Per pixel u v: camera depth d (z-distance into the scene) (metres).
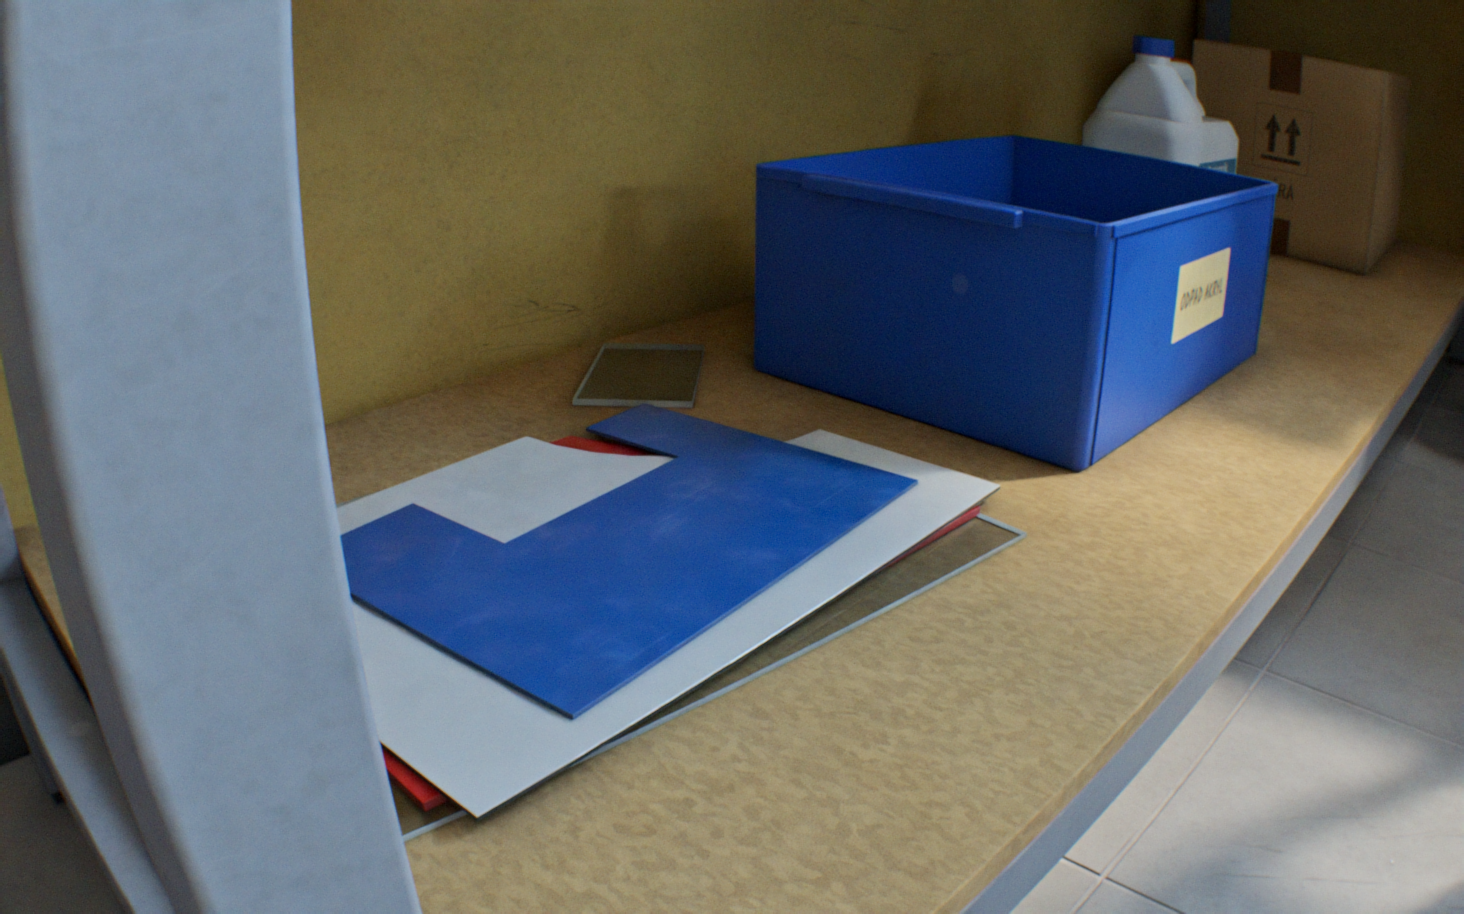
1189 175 0.973
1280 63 1.330
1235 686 0.817
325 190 0.788
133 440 0.122
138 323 0.119
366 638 0.506
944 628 0.542
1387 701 0.779
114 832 0.399
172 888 0.166
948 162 1.024
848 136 1.224
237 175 0.123
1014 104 1.468
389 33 0.784
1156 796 0.700
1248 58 1.360
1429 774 0.687
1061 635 0.533
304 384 0.139
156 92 0.112
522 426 0.788
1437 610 0.905
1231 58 1.378
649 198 1.036
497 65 0.867
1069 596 0.569
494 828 0.403
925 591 0.576
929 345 0.771
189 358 0.126
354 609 0.530
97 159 0.109
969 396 0.759
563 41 0.907
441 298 0.898
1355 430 0.798
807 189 0.791
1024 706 0.479
